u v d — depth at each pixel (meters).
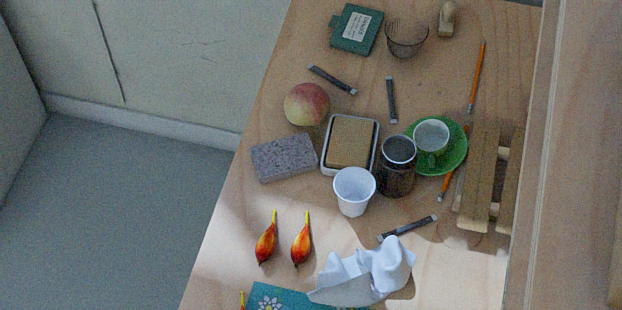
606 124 0.499
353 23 1.607
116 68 2.330
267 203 1.405
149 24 2.118
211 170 2.495
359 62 1.575
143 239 2.367
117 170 2.496
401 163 1.315
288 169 1.419
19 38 2.329
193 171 2.493
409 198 1.410
